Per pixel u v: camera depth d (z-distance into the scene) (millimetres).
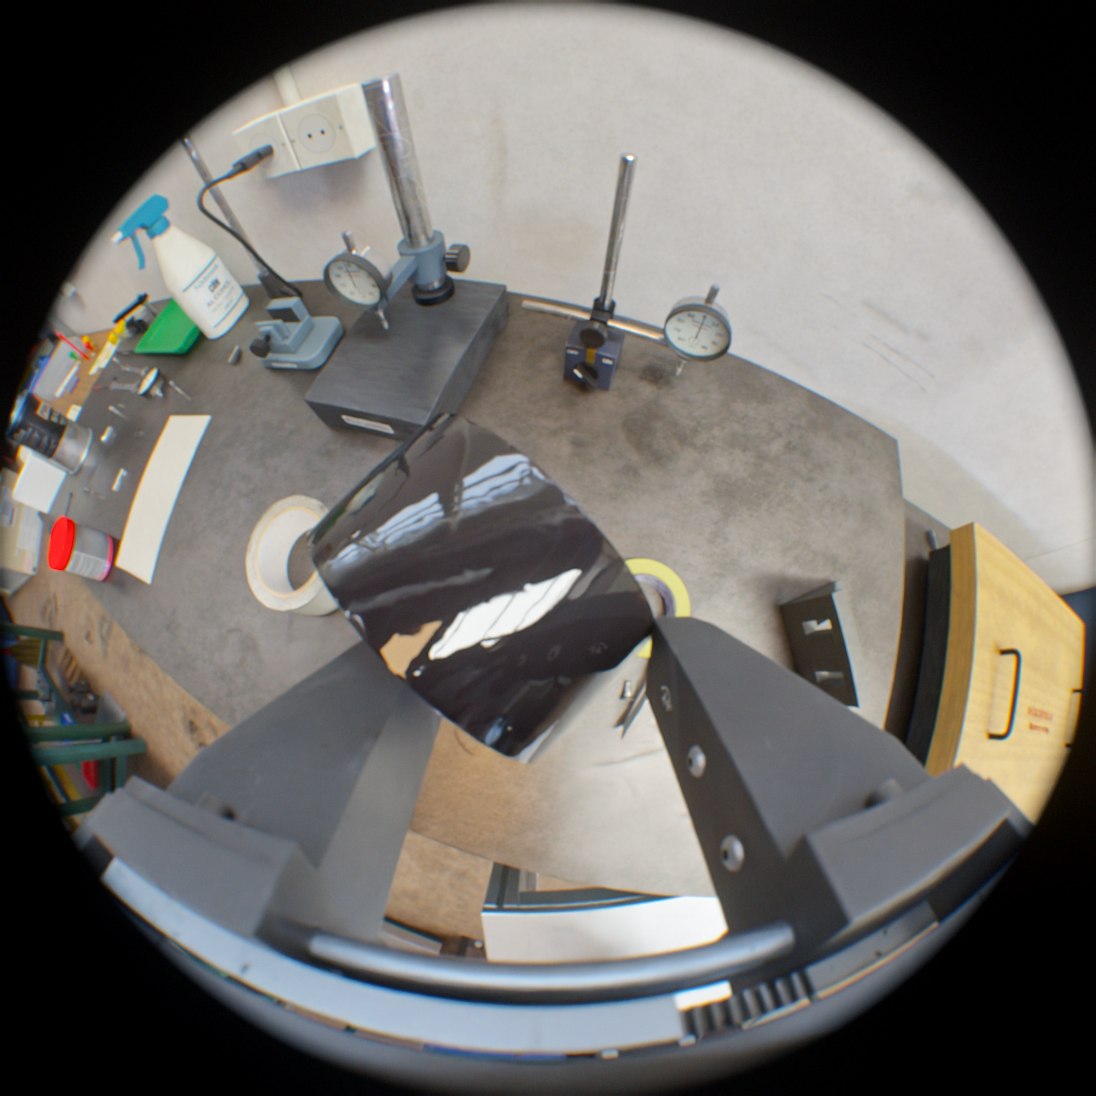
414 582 71
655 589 333
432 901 925
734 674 72
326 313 414
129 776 916
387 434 353
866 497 361
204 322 374
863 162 124
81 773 854
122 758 818
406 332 340
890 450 380
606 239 312
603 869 272
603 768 296
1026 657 253
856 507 357
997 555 287
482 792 289
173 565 328
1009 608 270
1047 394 159
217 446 365
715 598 331
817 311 291
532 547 75
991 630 264
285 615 320
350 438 365
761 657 77
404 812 61
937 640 335
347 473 355
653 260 320
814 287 267
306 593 278
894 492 365
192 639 309
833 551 344
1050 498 252
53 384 539
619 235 227
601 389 378
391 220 328
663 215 264
